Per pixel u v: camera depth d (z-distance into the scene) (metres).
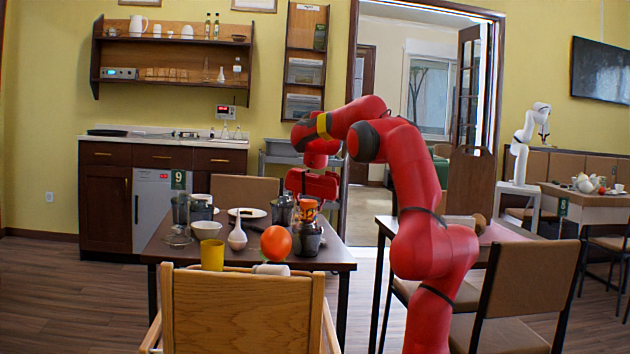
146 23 3.825
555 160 4.586
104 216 3.479
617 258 4.497
